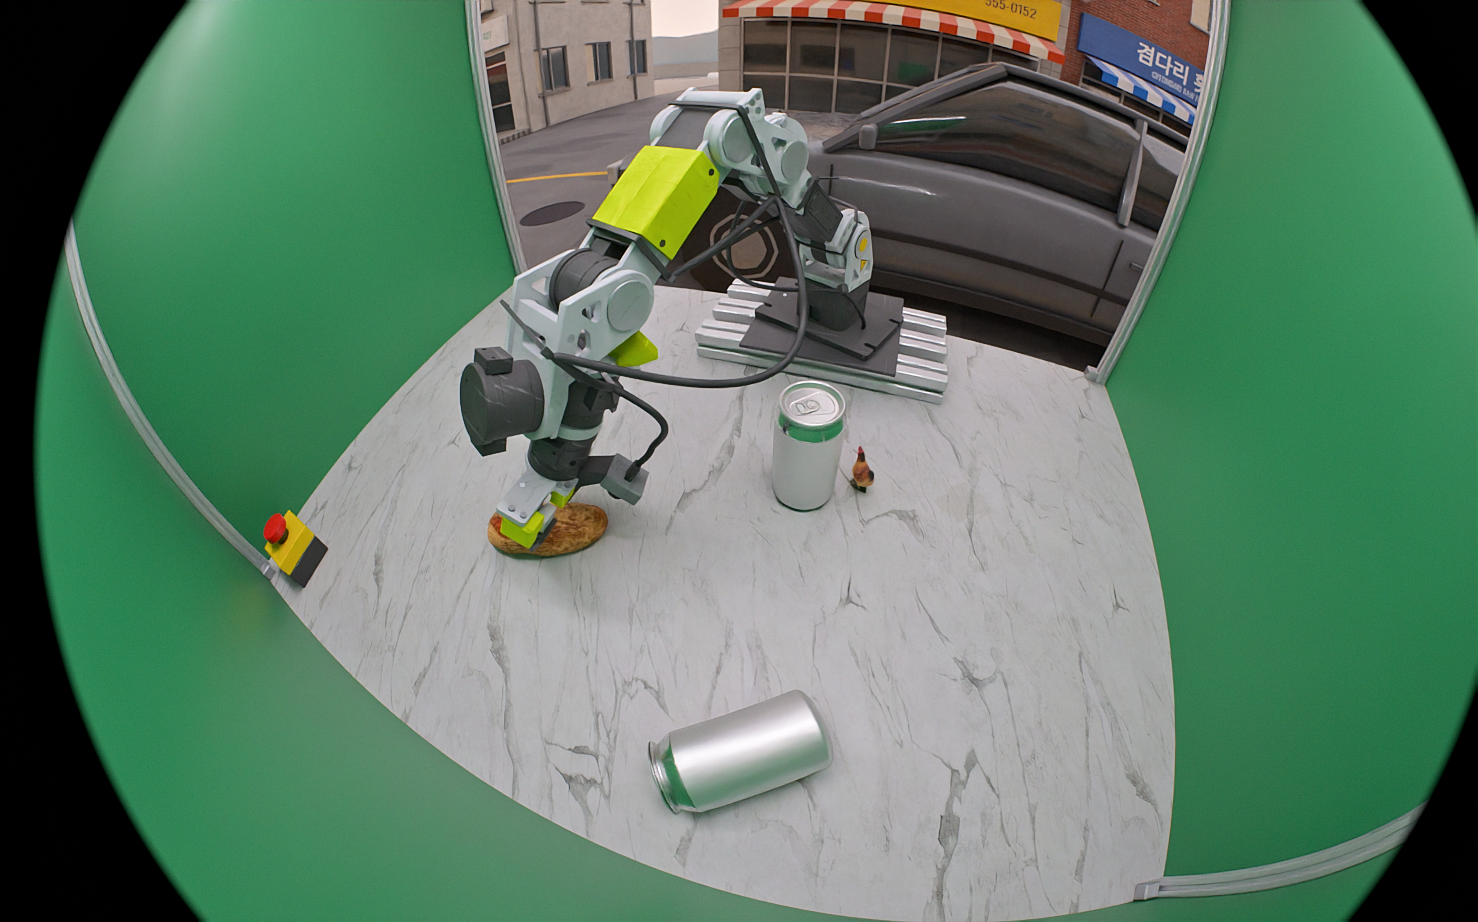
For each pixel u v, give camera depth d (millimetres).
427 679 323
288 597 340
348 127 329
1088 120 1352
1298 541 202
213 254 201
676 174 278
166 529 109
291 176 277
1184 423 415
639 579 417
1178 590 367
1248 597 252
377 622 350
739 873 247
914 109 1595
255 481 341
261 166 221
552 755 298
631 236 278
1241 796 155
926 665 365
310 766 90
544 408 293
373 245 468
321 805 72
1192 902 112
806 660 370
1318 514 182
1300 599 183
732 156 291
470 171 600
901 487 498
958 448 540
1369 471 125
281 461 386
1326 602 151
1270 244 241
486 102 544
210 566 163
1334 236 142
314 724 132
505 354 269
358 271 457
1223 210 314
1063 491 497
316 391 435
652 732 322
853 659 371
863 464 476
